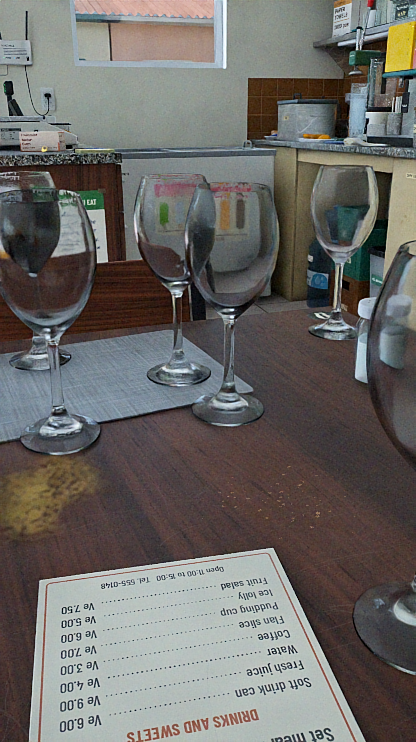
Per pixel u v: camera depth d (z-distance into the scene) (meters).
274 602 0.367
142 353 0.760
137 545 0.421
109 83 3.624
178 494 0.478
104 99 3.645
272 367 0.720
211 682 0.315
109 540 0.426
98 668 0.324
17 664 0.329
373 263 3.001
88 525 0.442
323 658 0.329
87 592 0.376
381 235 3.079
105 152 1.992
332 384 0.673
